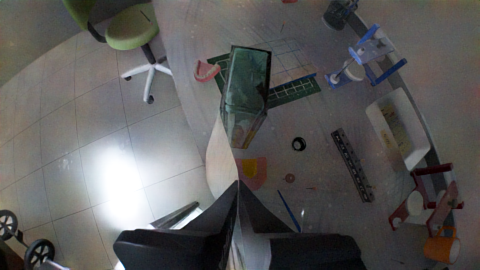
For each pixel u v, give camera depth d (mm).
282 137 397
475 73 216
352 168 381
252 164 364
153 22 796
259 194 364
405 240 356
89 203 1019
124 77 1213
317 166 388
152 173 1116
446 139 345
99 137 1138
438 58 300
